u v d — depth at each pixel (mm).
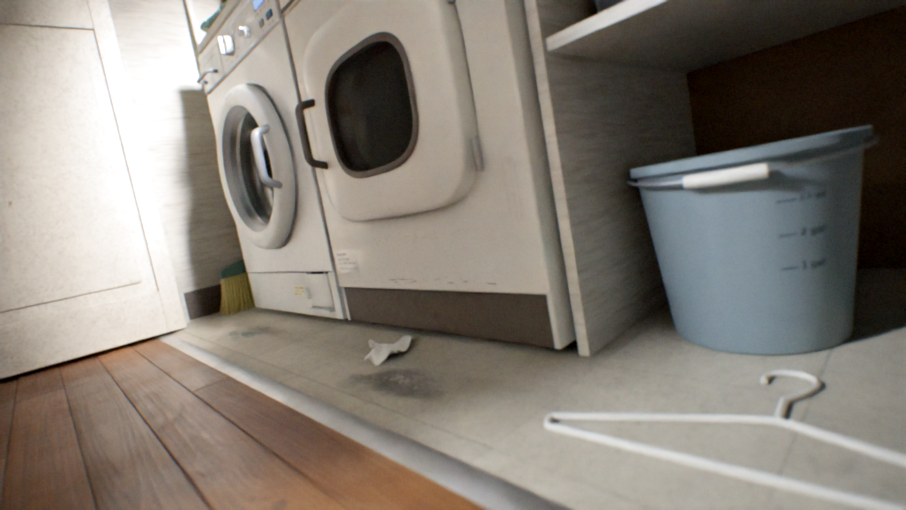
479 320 763
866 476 337
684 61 840
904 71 733
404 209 785
